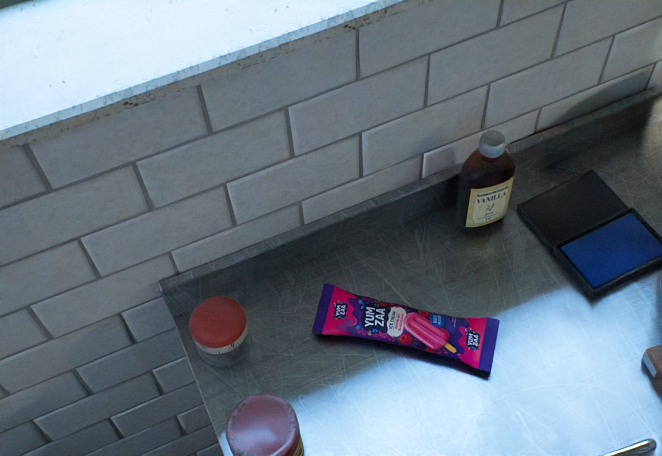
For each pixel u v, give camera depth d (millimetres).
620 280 964
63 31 714
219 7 721
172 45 699
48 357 971
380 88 846
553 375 920
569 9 875
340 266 1010
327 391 923
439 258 1008
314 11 712
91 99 671
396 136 919
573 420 891
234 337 904
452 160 1001
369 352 946
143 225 859
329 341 956
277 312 980
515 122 995
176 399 1180
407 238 1026
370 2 714
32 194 764
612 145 1085
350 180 947
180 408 1207
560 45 915
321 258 1017
